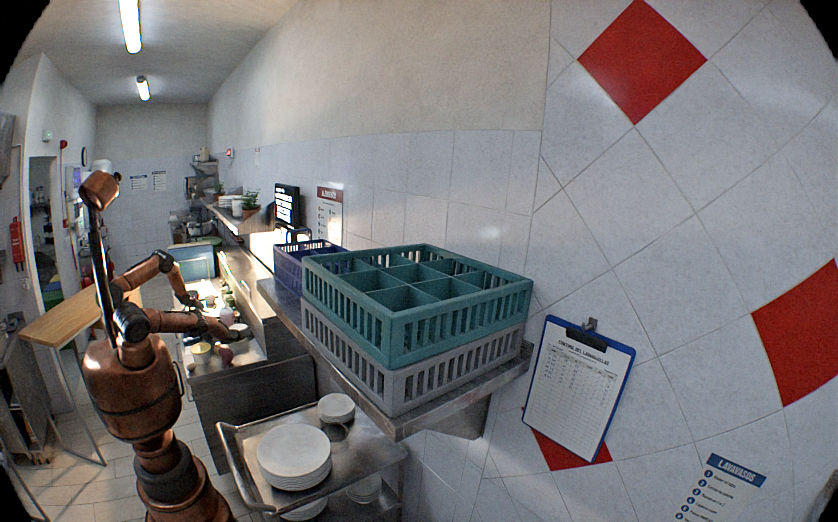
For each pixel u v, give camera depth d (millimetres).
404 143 1110
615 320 667
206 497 1304
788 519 318
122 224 4532
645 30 506
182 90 3796
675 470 571
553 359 781
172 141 4738
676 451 571
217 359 1693
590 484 738
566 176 709
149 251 4958
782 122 355
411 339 590
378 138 1218
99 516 1201
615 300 663
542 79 705
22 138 1227
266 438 1144
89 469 1494
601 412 695
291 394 1928
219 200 2765
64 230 2458
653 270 594
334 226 1564
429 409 634
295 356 1905
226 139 3567
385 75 1138
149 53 2149
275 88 2060
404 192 1147
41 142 1627
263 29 2106
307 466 1059
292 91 1824
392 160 1172
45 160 3262
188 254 2645
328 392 1954
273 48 2062
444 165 987
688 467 548
